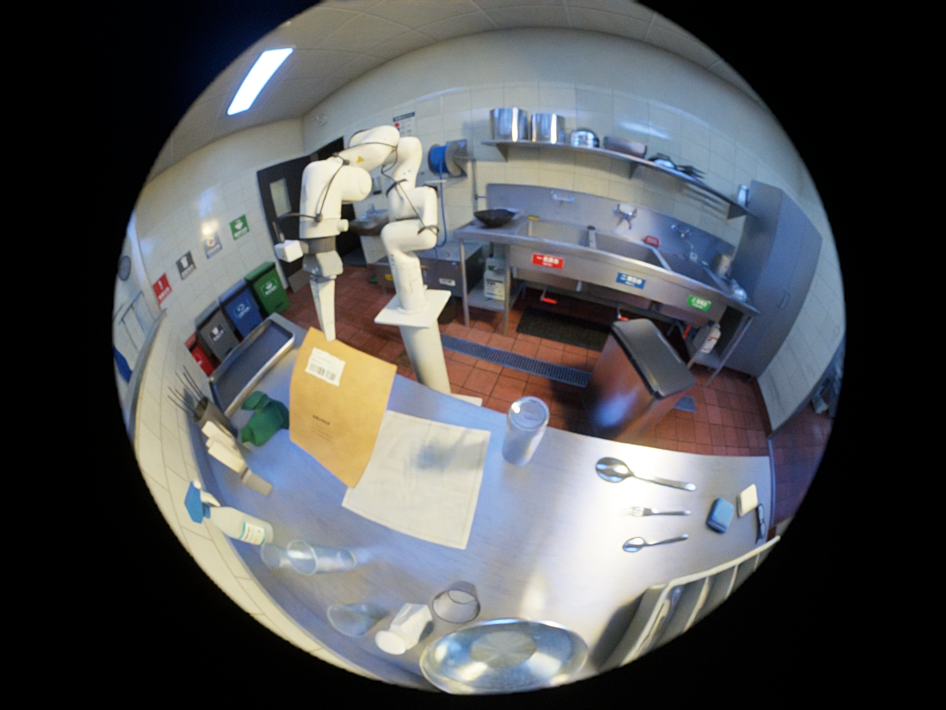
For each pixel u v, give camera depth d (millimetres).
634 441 1121
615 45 479
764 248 677
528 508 342
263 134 1326
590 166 1423
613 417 1079
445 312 2032
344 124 1760
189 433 248
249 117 793
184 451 173
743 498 167
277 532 223
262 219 2057
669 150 988
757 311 780
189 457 183
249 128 1035
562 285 1563
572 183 1585
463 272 1761
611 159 1304
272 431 424
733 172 707
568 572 225
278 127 1478
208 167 787
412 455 432
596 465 388
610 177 1408
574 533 289
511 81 1117
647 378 800
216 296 1663
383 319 784
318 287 339
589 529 289
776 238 509
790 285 542
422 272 2195
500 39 784
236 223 1660
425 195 596
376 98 1466
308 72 688
